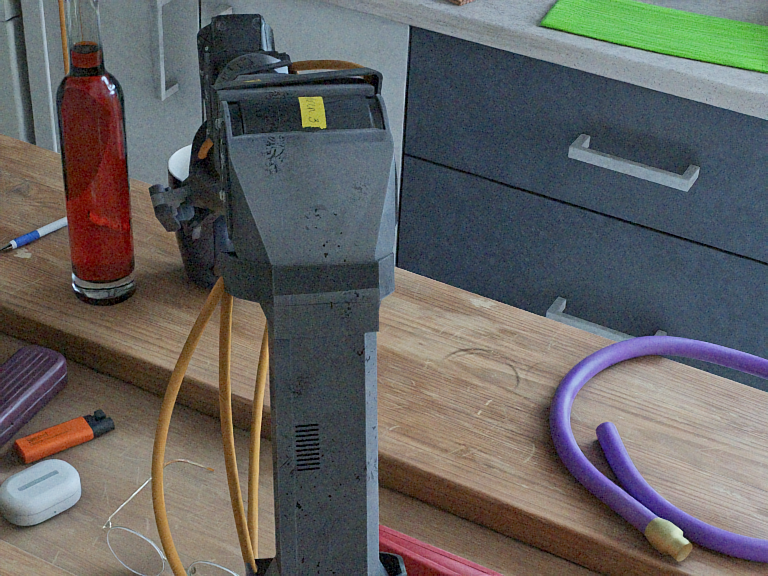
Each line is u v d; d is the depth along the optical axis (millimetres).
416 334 1255
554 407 1156
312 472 690
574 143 1685
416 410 1168
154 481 696
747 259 1685
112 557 1063
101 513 1101
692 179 1636
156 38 1907
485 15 1691
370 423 691
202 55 1041
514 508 1080
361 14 1777
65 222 1368
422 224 1896
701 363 1789
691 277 1733
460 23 1691
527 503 1082
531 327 1272
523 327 1272
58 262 1322
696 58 1614
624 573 1057
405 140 1841
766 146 1600
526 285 1862
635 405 1187
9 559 1009
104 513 1101
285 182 670
